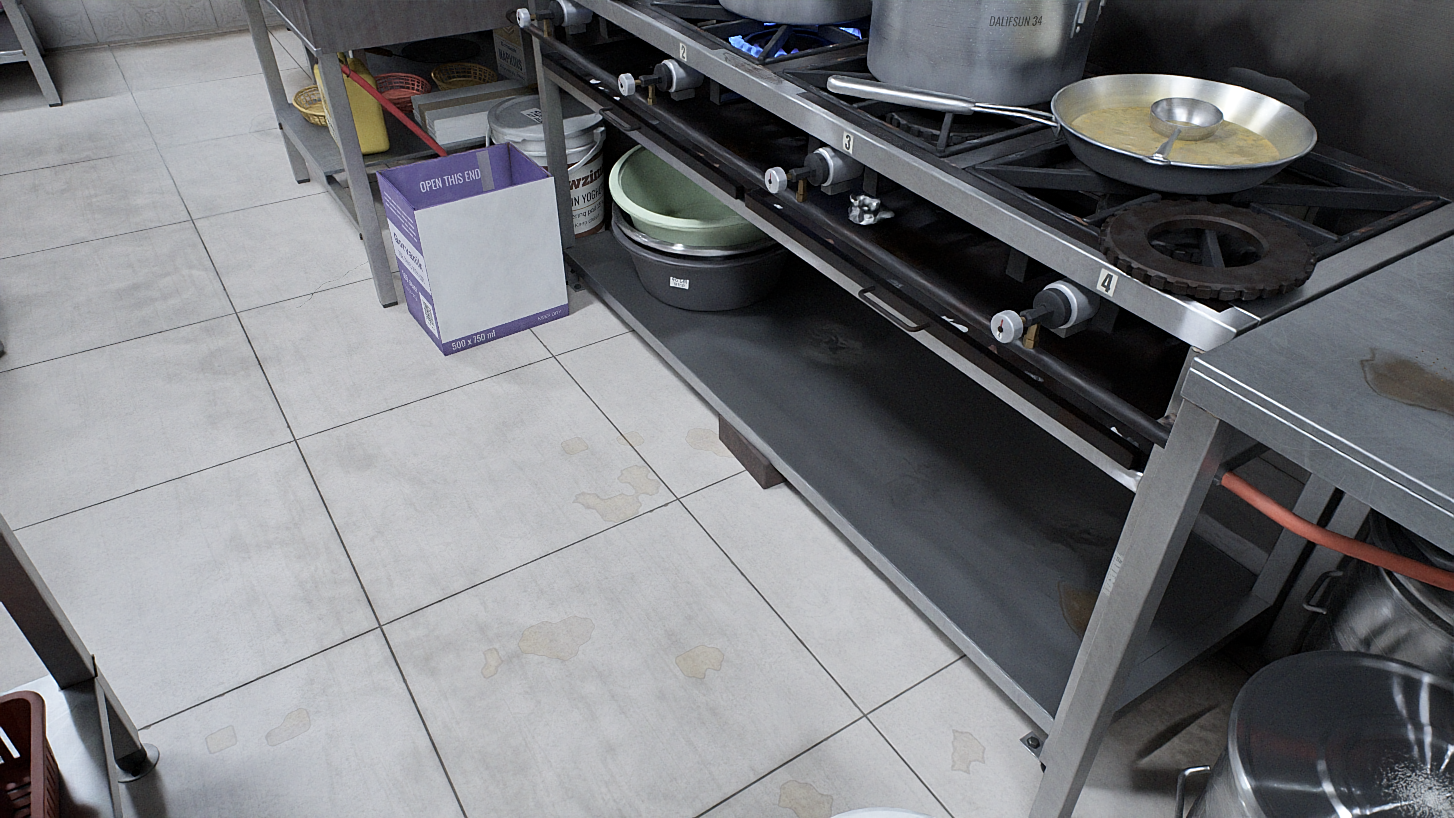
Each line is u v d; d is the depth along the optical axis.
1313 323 0.952
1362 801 0.888
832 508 1.777
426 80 3.009
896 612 1.725
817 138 1.499
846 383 2.087
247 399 2.187
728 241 2.176
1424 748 0.933
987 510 1.780
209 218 2.873
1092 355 1.324
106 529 1.861
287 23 2.245
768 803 1.434
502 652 1.643
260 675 1.602
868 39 1.688
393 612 1.708
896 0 1.403
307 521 1.884
